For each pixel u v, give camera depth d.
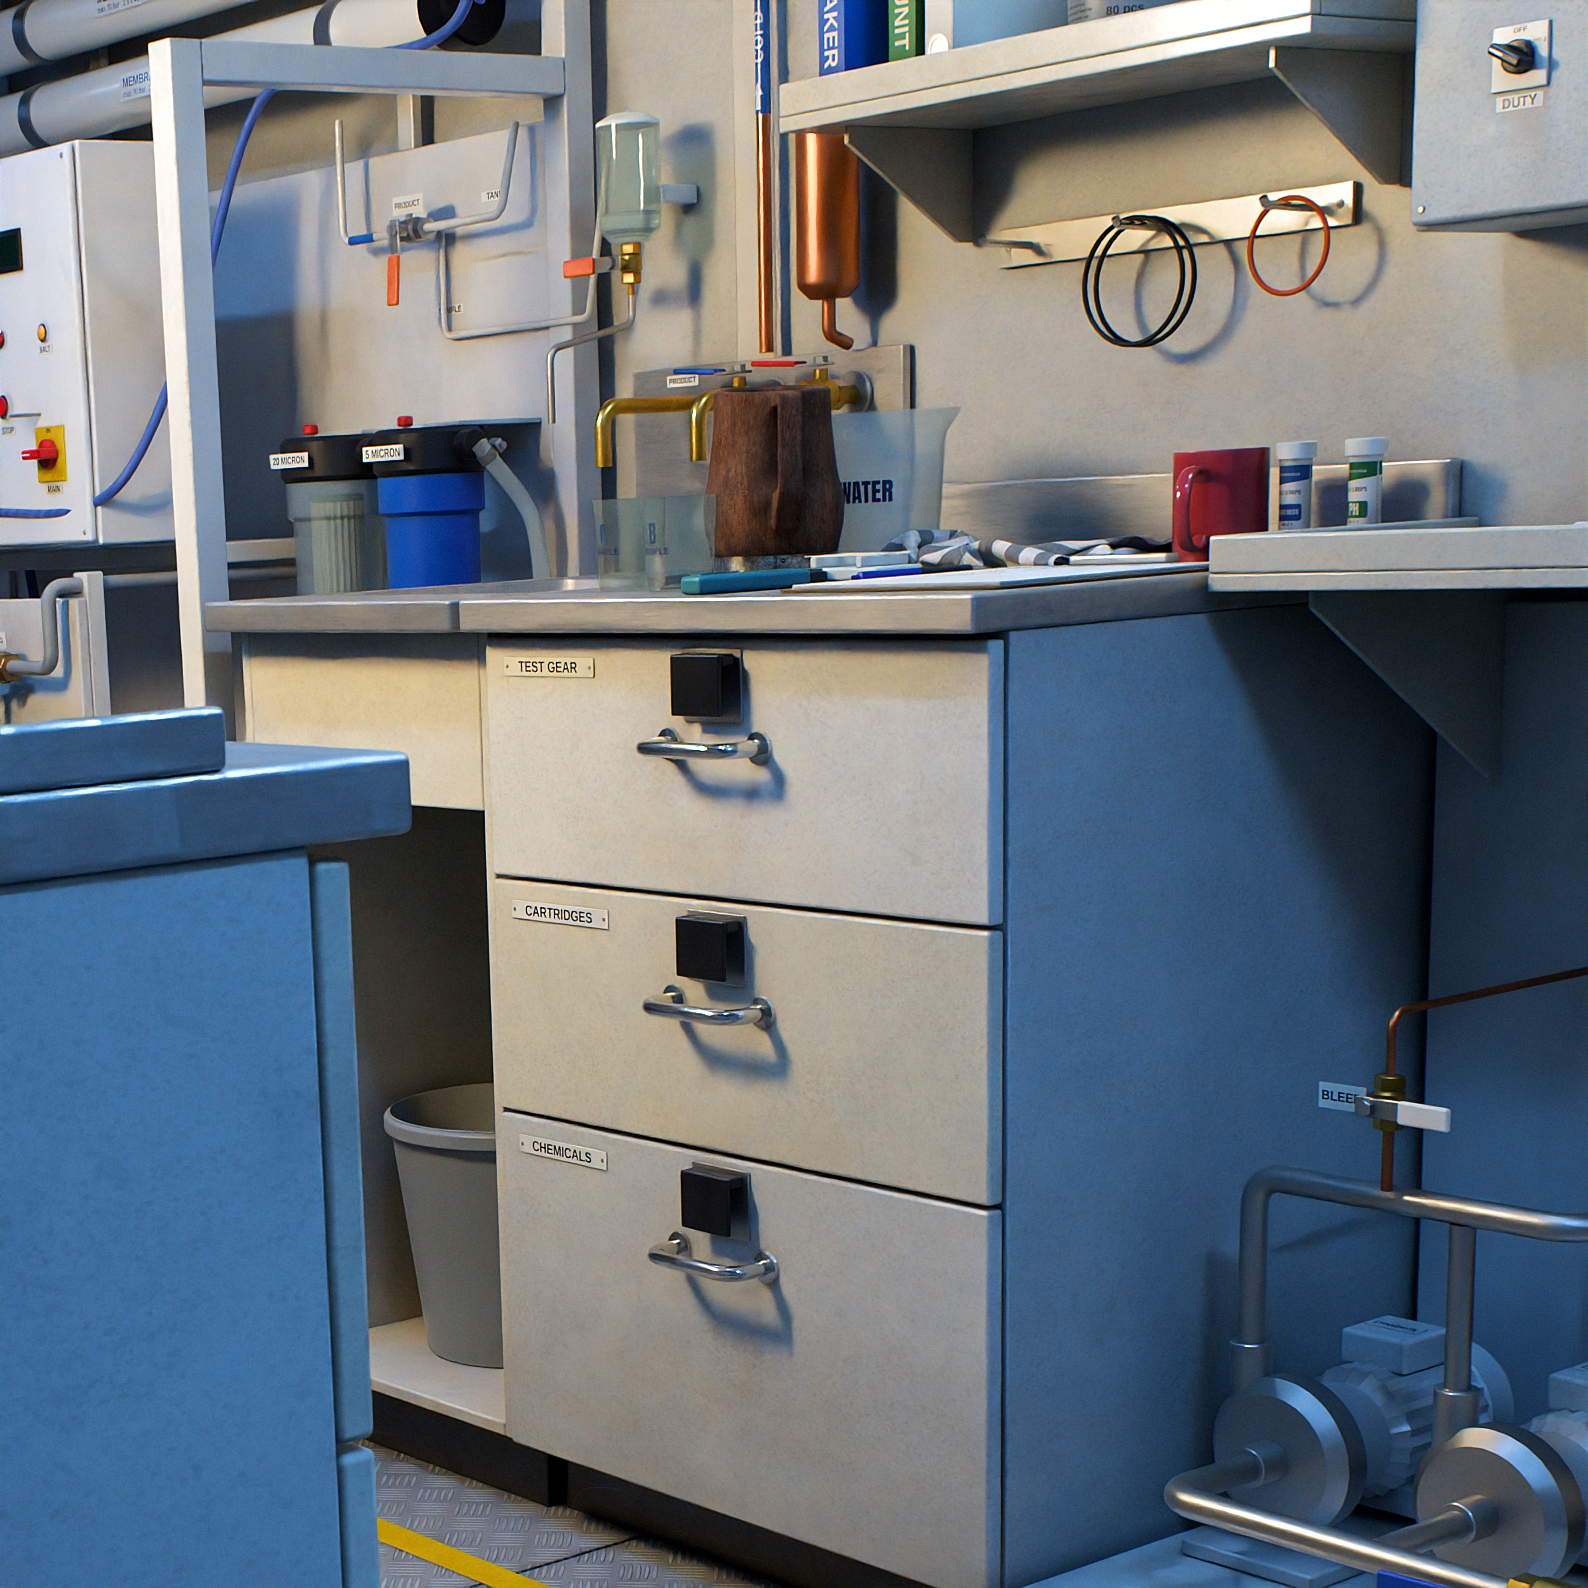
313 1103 1.093
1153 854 2.431
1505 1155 2.607
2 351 3.674
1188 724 2.431
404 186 3.599
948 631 2.292
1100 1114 2.444
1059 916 2.380
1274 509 2.717
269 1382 1.101
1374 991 2.622
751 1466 2.673
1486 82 2.358
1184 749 2.433
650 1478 2.792
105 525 3.584
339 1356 1.121
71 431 3.574
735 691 2.525
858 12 2.833
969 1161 2.397
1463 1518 2.278
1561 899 2.524
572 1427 2.876
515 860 2.806
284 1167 1.090
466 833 3.332
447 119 3.595
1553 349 2.489
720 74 3.215
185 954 1.052
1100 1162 2.453
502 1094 2.881
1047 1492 2.479
